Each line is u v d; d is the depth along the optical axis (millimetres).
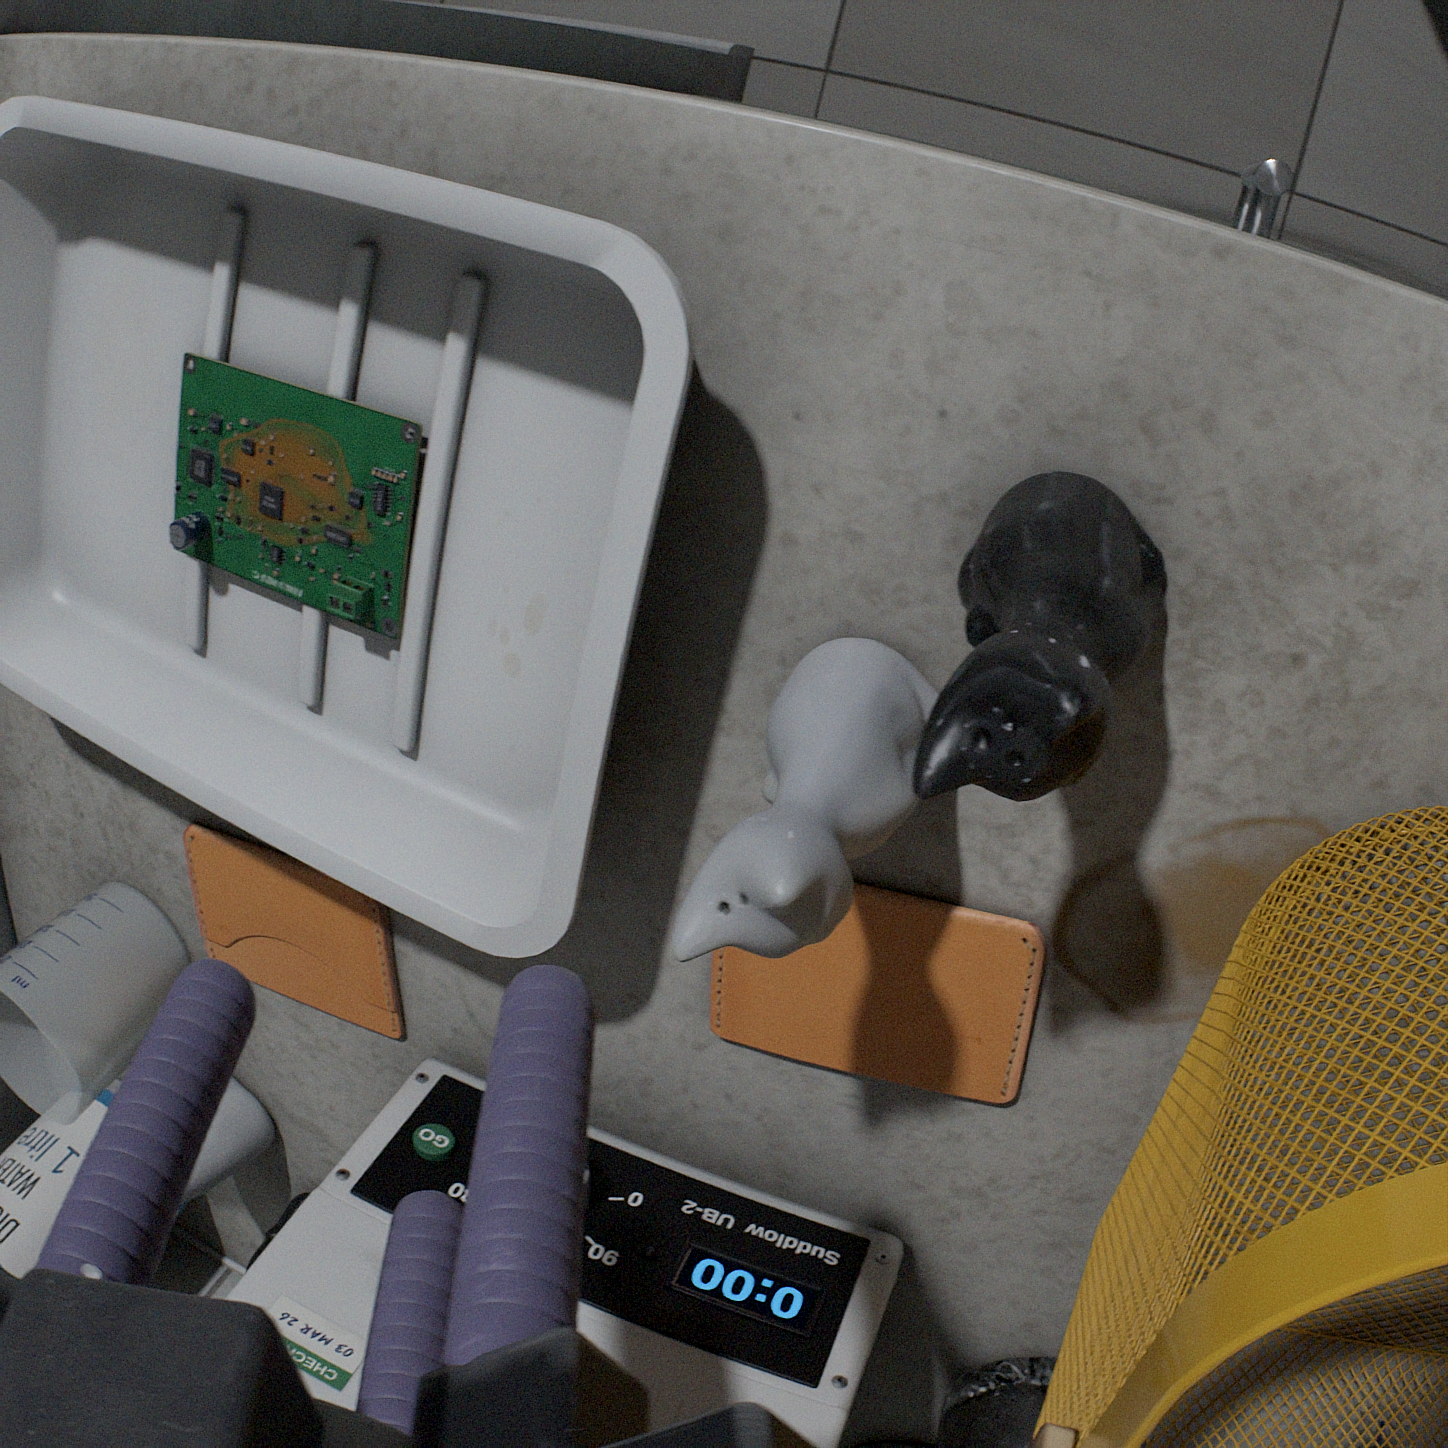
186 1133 162
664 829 388
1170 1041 376
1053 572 279
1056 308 310
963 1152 408
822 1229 409
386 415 349
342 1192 364
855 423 331
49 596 410
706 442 342
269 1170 516
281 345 357
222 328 355
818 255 318
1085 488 309
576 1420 113
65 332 375
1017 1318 435
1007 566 288
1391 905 345
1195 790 346
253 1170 520
